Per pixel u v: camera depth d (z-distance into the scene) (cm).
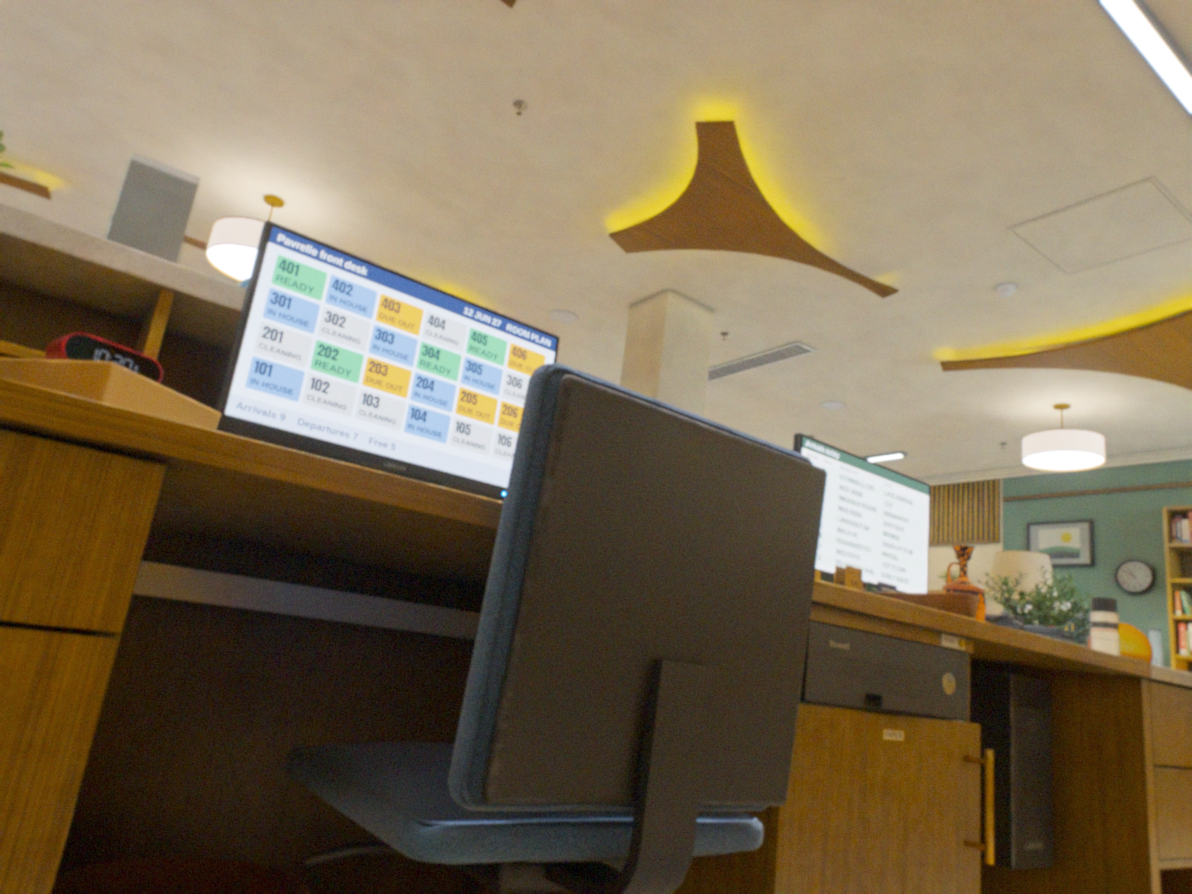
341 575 148.7
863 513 195.7
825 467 189.2
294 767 99.7
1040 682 184.7
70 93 385.4
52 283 121.8
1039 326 487.9
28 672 60.1
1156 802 171.0
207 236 513.8
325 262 123.2
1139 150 329.7
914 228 403.7
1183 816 178.0
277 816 137.0
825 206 395.0
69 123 410.1
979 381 580.9
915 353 548.2
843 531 190.1
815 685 112.0
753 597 89.4
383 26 316.0
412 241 484.6
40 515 61.8
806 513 95.2
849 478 194.2
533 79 334.0
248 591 129.4
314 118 379.2
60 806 60.2
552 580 74.2
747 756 87.7
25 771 59.3
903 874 118.0
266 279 117.5
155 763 127.5
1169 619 620.3
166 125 400.6
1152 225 376.2
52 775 60.2
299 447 117.4
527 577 73.3
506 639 74.0
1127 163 338.1
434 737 155.3
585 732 75.6
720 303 512.3
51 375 83.5
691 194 383.3
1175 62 280.7
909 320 501.8
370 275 127.3
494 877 84.4
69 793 60.7
